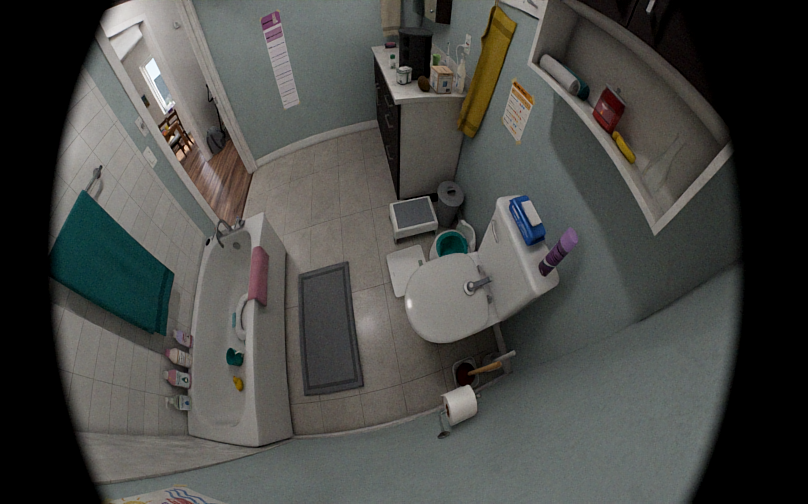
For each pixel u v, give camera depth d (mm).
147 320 469
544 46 394
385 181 1949
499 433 395
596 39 261
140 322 421
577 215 568
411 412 1181
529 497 145
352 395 1220
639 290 312
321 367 1278
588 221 517
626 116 263
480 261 1136
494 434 405
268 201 1892
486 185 1230
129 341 360
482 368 966
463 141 1401
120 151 308
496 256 947
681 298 157
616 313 409
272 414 891
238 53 1116
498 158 1036
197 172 2330
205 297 1025
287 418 1039
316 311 1436
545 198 738
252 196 1941
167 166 701
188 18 578
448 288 1025
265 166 2143
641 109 207
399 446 620
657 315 226
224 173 2191
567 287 668
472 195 1446
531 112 687
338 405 1188
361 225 1743
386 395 1226
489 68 833
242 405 1000
